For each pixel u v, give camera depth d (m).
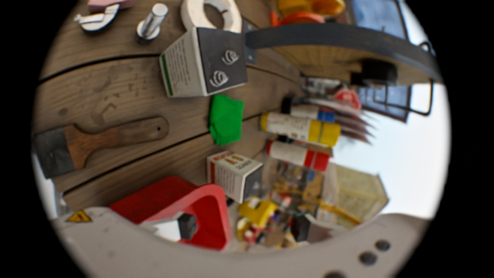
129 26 0.074
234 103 0.272
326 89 8.080
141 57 0.116
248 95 0.321
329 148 4.208
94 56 0.054
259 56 0.324
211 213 0.193
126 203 0.104
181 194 0.133
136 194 0.125
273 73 0.426
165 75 0.132
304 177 3.635
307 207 8.362
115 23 0.056
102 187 0.088
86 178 0.067
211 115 0.225
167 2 0.095
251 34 0.238
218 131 0.249
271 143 0.465
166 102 0.159
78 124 0.058
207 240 0.230
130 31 0.079
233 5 0.166
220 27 0.191
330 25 0.132
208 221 0.220
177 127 0.184
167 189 0.142
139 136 0.126
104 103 0.085
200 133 0.225
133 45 0.092
